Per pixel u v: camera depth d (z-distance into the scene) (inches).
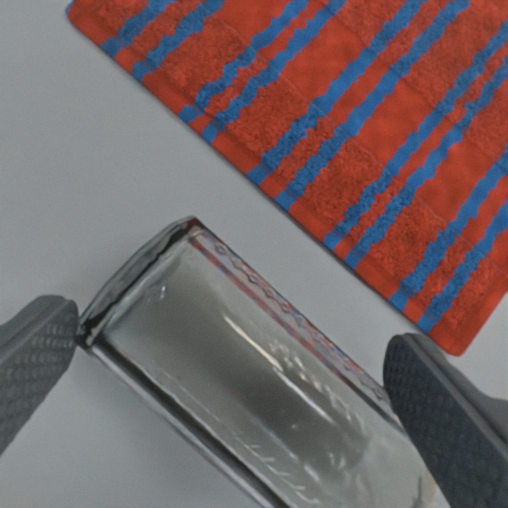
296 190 7.37
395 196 7.62
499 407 4.09
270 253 7.33
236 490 6.80
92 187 7.04
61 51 7.23
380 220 7.52
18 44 7.14
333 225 7.39
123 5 7.32
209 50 7.44
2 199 6.82
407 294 7.43
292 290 7.31
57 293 6.77
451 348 7.43
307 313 7.30
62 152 7.04
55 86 7.15
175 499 6.66
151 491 6.63
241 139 7.34
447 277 7.57
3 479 6.36
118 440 6.65
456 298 7.55
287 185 7.36
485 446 3.59
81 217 6.96
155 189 7.18
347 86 7.74
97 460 6.57
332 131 7.59
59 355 5.06
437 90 7.99
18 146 6.95
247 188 7.41
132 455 6.65
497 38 8.31
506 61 8.27
